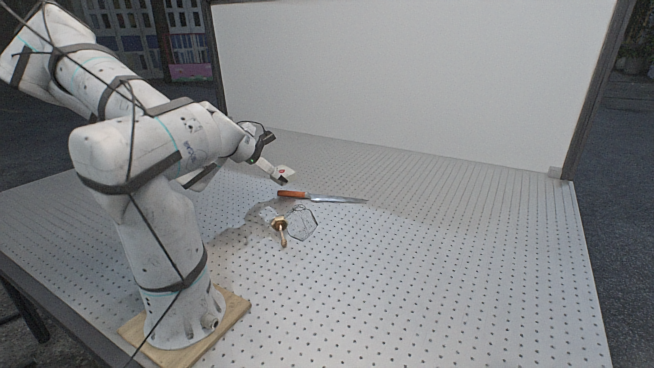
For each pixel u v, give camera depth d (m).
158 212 0.501
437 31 1.285
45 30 0.621
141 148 0.461
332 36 1.520
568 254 0.839
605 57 1.032
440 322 0.659
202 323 0.615
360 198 1.133
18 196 1.207
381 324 0.657
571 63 1.111
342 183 1.243
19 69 0.626
